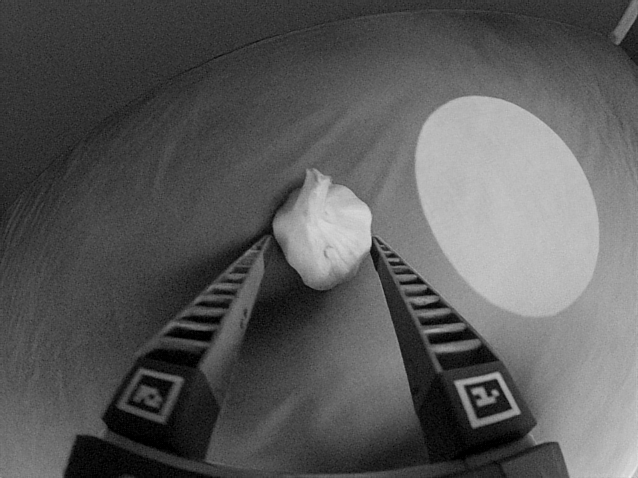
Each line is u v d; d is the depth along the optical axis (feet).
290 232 0.446
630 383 0.325
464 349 0.214
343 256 0.432
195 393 0.175
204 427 0.178
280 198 0.613
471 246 0.535
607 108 0.615
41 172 0.799
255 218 0.605
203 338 0.257
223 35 0.739
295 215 0.425
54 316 0.592
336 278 0.452
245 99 0.723
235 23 0.710
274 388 0.495
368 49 0.749
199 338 0.257
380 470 0.416
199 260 0.591
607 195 0.515
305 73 0.732
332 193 0.453
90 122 0.774
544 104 0.634
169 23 0.603
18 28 0.269
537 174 0.565
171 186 0.661
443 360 0.220
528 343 0.453
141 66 0.698
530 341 0.453
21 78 0.415
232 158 0.662
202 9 0.609
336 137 0.647
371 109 0.665
